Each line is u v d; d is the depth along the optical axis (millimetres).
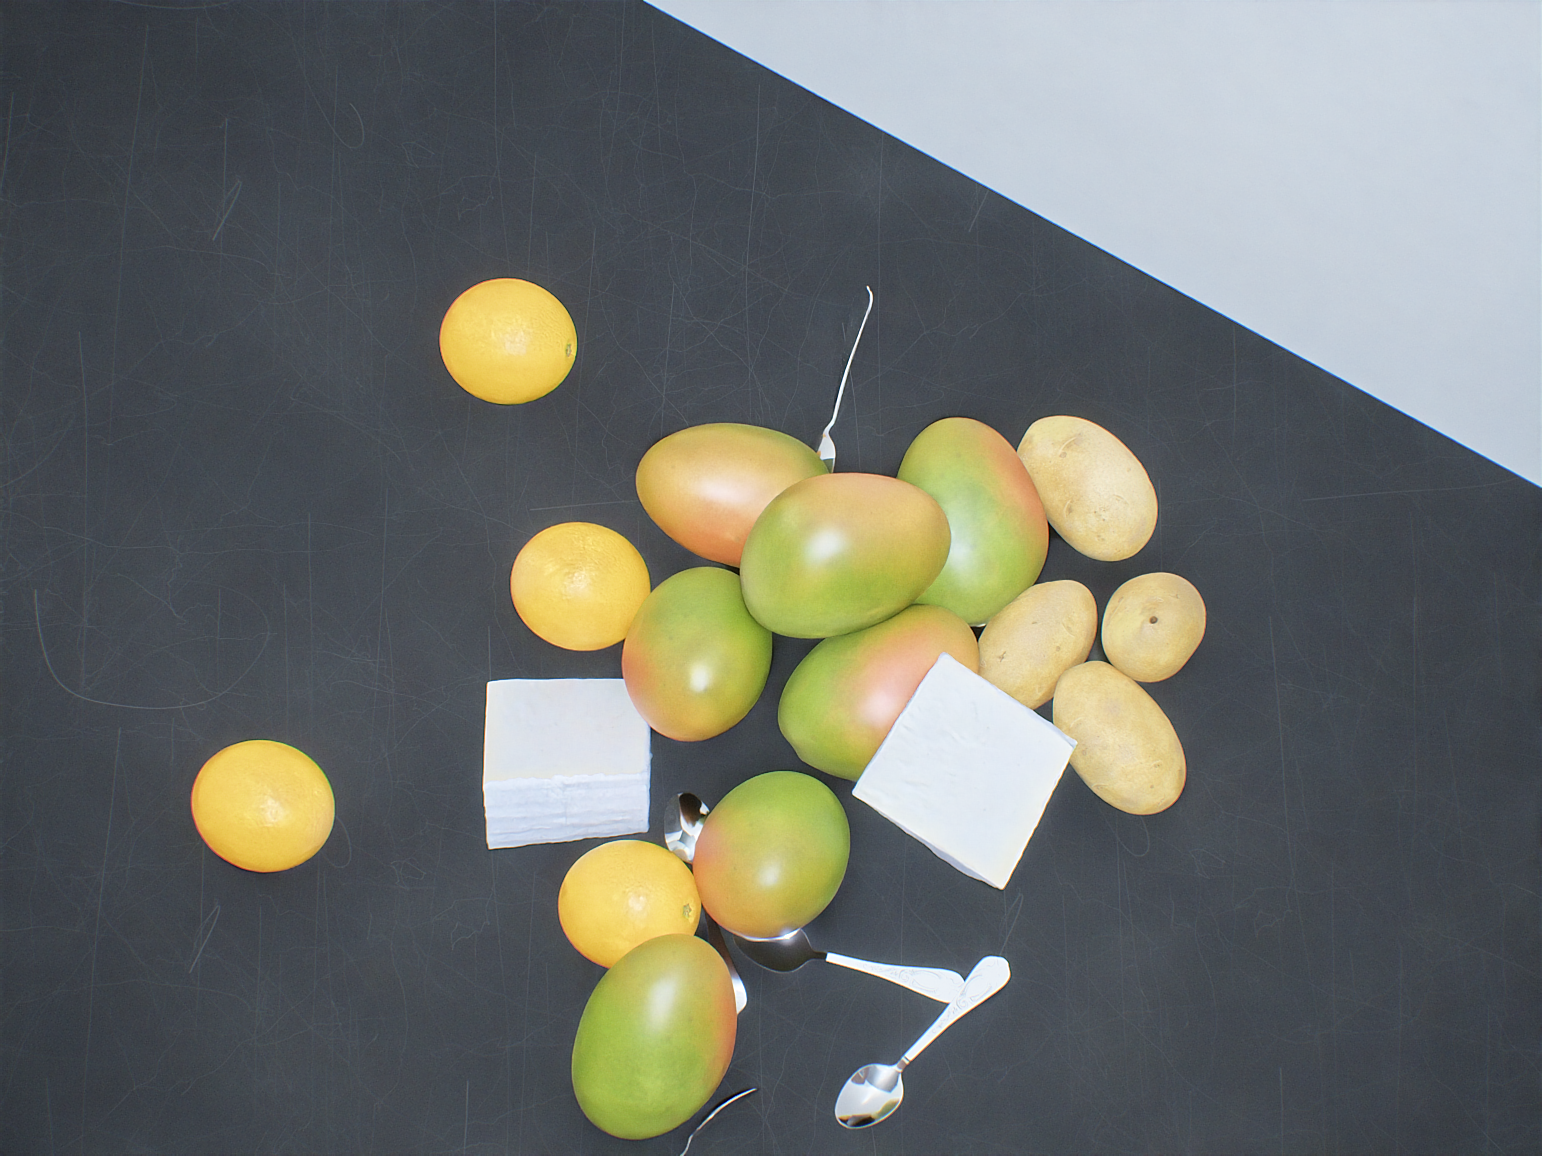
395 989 2419
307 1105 2393
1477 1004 2425
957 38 2462
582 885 2373
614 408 2553
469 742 2474
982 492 2441
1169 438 2551
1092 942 2435
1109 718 2414
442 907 2437
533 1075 2402
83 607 2501
